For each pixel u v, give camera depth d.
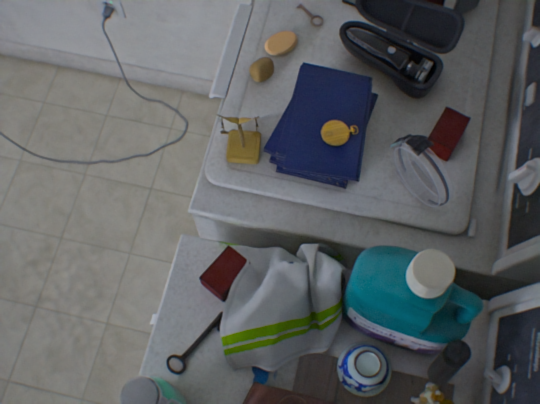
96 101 2.360
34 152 2.289
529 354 0.996
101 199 2.222
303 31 1.355
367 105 1.201
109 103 2.357
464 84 1.305
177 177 2.248
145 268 2.132
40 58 2.400
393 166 1.242
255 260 1.196
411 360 1.129
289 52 1.337
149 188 2.235
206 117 2.332
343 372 1.100
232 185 1.233
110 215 2.200
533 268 1.103
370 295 0.959
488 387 1.081
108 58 2.313
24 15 2.184
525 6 1.395
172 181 2.243
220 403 1.107
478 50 1.331
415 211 1.206
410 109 1.286
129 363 2.022
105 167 2.265
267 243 1.309
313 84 1.216
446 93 1.298
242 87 1.306
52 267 2.137
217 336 1.148
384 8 1.293
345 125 1.174
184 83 2.326
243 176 1.236
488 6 1.371
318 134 1.181
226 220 1.238
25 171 2.263
